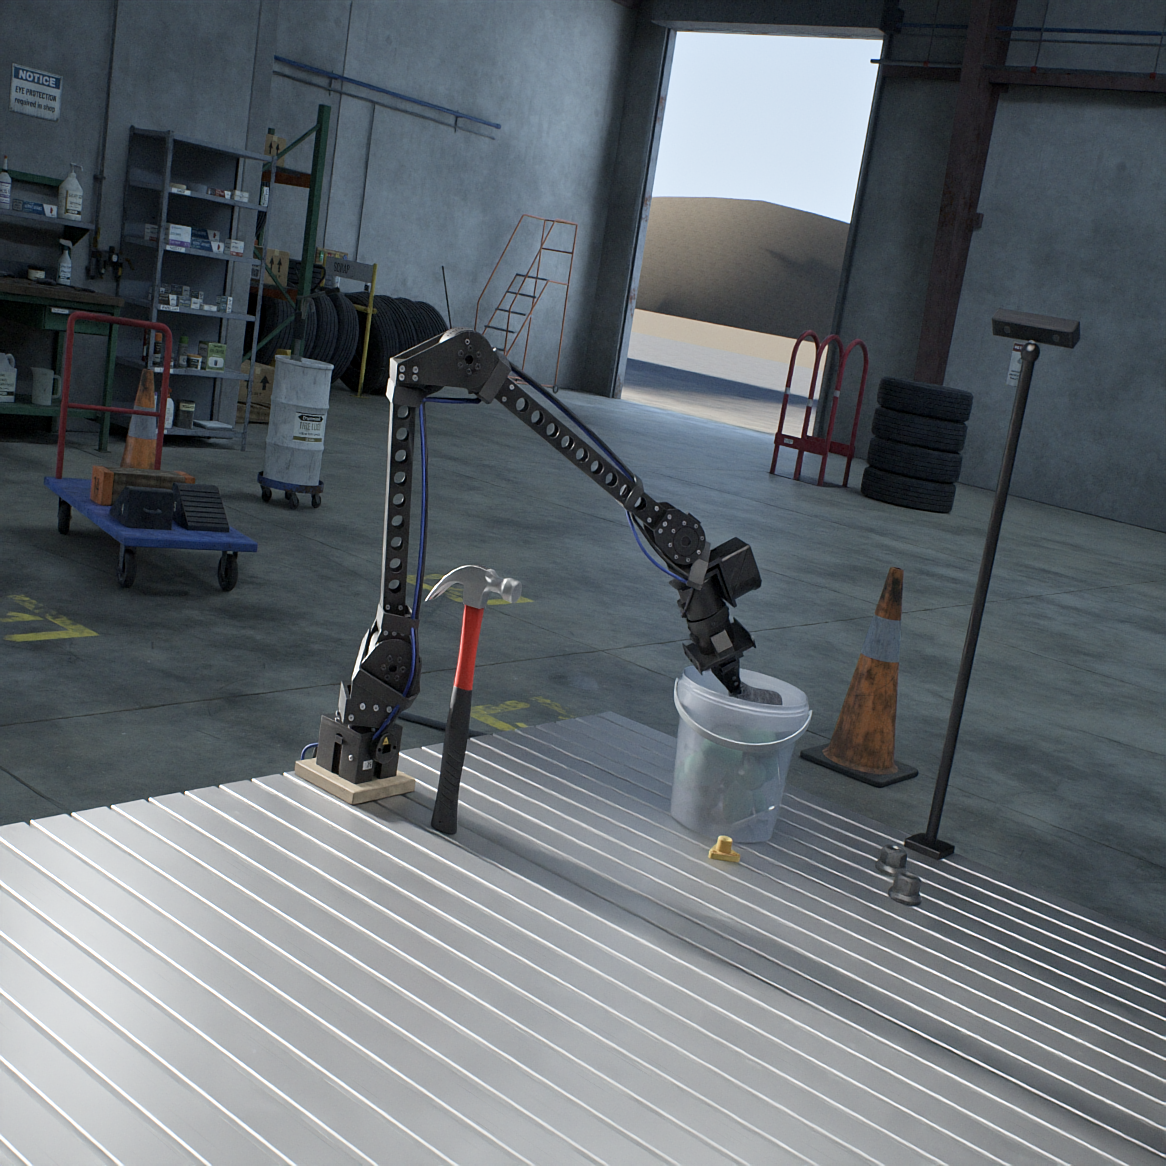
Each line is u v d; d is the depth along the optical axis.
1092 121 18.447
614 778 2.301
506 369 1.953
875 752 5.498
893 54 20.158
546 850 1.956
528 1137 1.292
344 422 13.510
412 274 20.491
